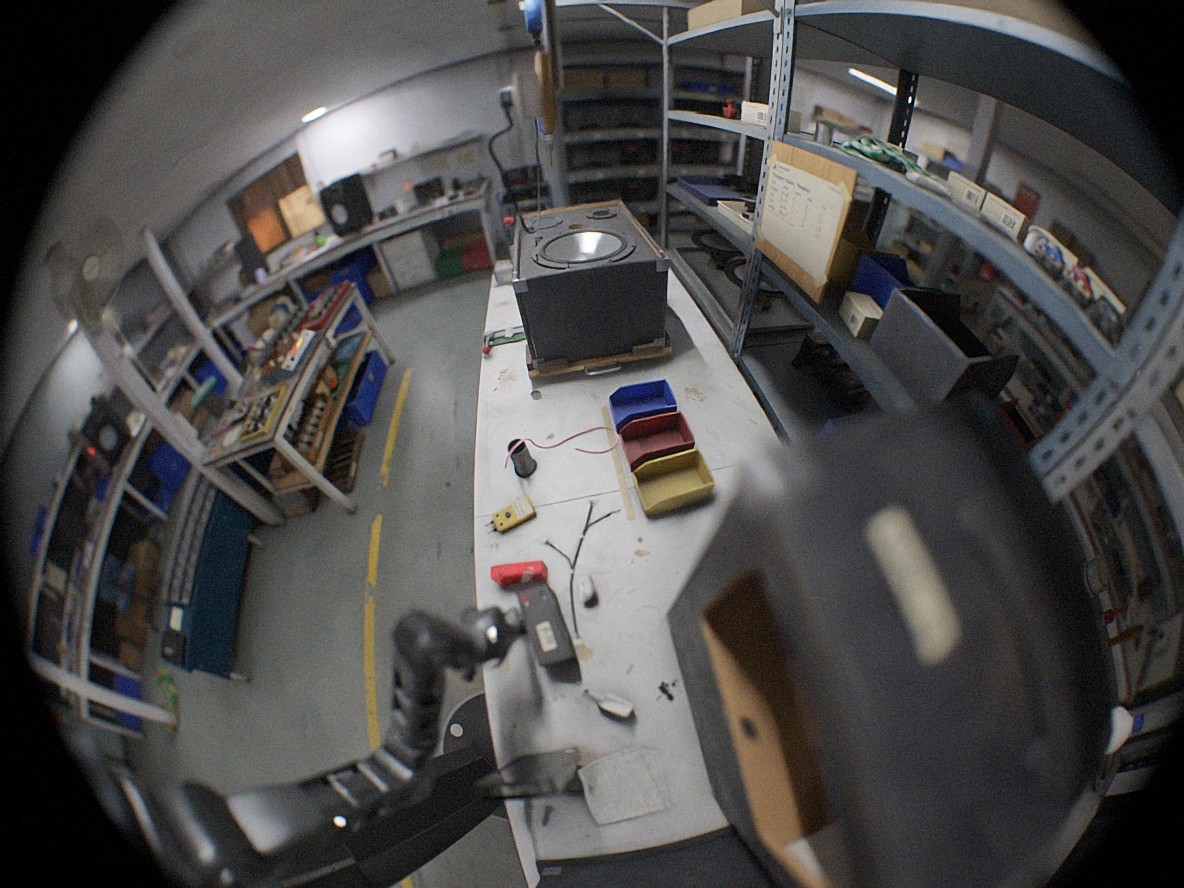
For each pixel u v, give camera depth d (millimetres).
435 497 1784
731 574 267
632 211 3373
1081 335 145
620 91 2268
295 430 1516
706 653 387
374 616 1387
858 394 949
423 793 301
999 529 145
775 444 204
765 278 1258
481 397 1081
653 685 607
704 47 783
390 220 2630
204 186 1170
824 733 134
